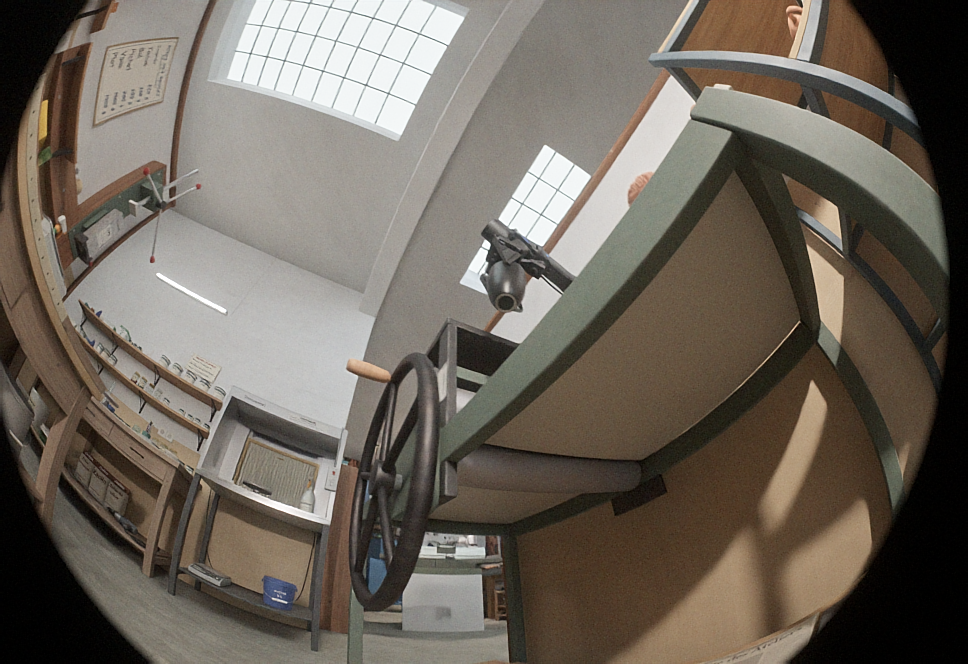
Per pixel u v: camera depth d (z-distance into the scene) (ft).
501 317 6.283
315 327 10.350
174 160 3.623
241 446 5.534
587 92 8.259
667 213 0.634
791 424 1.084
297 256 11.744
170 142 3.307
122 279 5.948
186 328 7.026
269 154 8.991
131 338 5.271
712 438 1.579
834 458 0.611
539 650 1.649
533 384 0.944
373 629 4.700
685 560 1.283
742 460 1.350
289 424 6.082
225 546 3.705
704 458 1.670
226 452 5.161
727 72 1.209
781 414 1.198
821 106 0.380
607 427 1.585
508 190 10.517
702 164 0.545
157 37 1.379
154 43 1.401
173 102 2.790
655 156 3.389
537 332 1.021
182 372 6.069
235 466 5.070
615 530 2.049
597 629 1.417
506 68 7.877
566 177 11.517
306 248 11.547
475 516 2.790
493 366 2.371
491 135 9.297
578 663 1.207
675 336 1.136
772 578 0.521
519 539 3.061
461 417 1.308
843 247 0.824
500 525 3.095
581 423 1.518
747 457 1.322
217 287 8.854
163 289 7.161
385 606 0.662
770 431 1.232
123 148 2.069
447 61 7.701
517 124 9.062
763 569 0.647
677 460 1.766
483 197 10.663
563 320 0.910
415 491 0.784
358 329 11.418
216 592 2.567
